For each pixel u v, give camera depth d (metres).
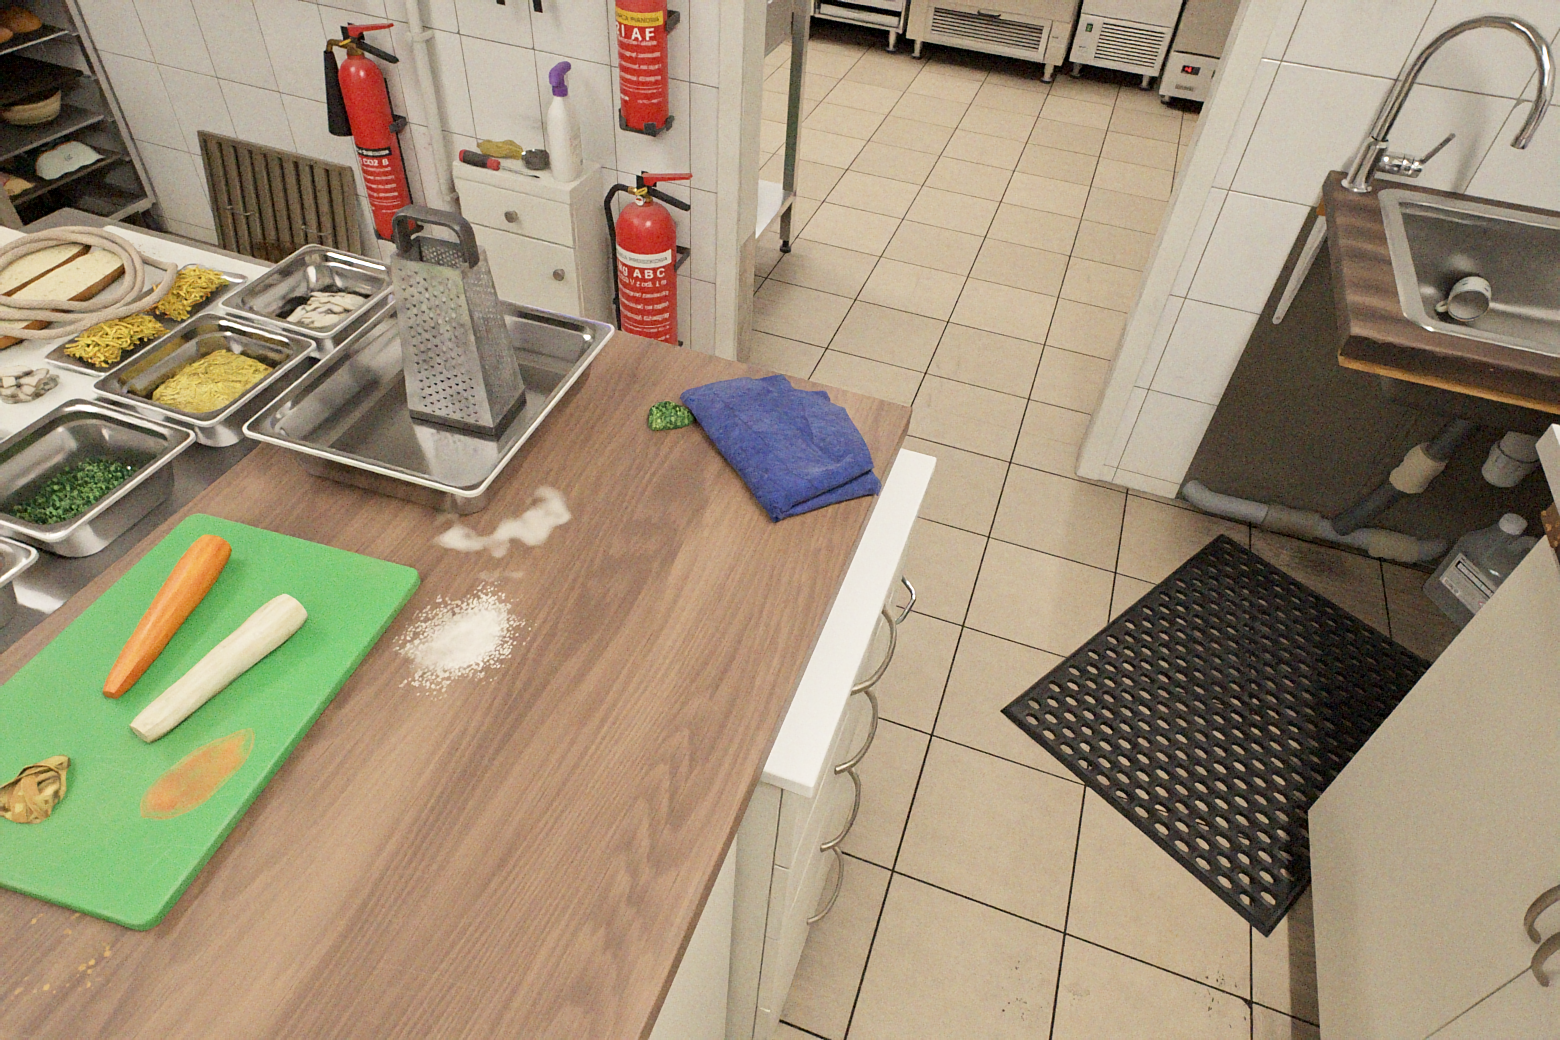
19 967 0.671
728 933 1.082
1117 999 1.606
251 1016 0.657
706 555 0.993
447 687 0.856
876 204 3.634
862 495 1.064
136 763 0.771
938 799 1.848
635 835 0.767
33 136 2.730
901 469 1.186
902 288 3.207
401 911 0.713
